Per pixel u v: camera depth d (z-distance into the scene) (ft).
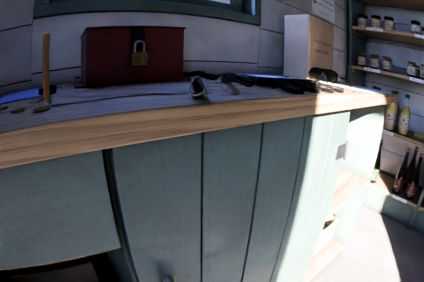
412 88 4.278
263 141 1.212
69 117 0.634
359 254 3.505
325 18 4.103
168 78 1.735
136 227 0.928
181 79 1.799
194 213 1.085
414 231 3.693
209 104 0.870
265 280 1.772
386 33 3.887
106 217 0.837
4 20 1.420
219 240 1.249
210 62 2.954
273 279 1.869
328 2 4.058
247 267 1.514
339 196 2.645
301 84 1.474
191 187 1.032
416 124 4.341
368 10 4.751
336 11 4.309
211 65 2.975
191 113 0.837
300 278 2.342
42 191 0.667
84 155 0.735
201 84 0.935
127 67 1.537
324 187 1.832
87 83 1.410
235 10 3.163
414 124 4.395
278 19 3.395
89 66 1.384
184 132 0.843
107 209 0.832
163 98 0.938
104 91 1.134
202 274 1.269
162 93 1.078
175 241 1.069
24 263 0.649
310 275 2.915
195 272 1.221
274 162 1.312
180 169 0.975
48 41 0.794
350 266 3.266
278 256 1.741
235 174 1.166
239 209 1.262
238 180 1.190
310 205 1.769
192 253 1.158
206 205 1.116
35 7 1.567
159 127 0.784
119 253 1.217
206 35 2.807
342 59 4.843
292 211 1.615
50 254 0.720
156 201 0.951
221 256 1.307
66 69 2.024
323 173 1.740
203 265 1.243
